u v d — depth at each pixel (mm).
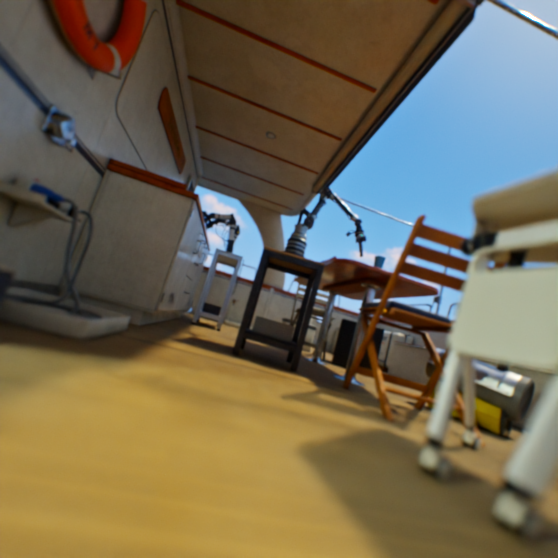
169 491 354
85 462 364
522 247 729
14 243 1230
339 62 1997
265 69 2220
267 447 557
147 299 1734
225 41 2082
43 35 1065
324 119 2557
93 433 434
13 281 1288
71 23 1071
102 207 1732
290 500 407
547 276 628
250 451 520
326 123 2598
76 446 391
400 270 1316
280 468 490
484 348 653
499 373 1532
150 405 598
